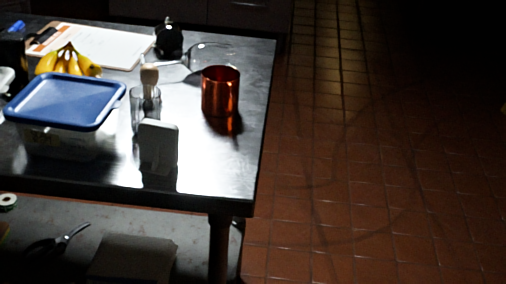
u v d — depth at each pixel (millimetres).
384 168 2884
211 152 1279
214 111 1391
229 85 1326
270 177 2753
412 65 3872
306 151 2952
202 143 1305
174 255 1920
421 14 4329
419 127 3228
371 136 3115
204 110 1404
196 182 1189
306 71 3683
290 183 2727
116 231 2002
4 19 1765
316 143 3019
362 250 2395
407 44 4148
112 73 1539
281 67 3701
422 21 4534
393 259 2366
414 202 2681
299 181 2744
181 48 1694
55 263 1862
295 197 2646
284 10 3649
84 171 1191
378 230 2503
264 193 2650
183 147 1287
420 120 3292
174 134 1178
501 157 3043
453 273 2328
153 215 2083
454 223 2580
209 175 1211
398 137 3126
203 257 1933
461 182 2835
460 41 4268
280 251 2356
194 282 1841
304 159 2894
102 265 1804
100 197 1177
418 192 2745
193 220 2077
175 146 1193
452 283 2283
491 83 3744
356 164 2894
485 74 3848
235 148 1299
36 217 2029
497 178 2885
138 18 3771
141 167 1209
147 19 3770
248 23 3709
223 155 1273
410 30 4365
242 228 2062
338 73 3692
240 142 1320
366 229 2503
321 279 2248
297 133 3083
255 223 2481
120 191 1166
